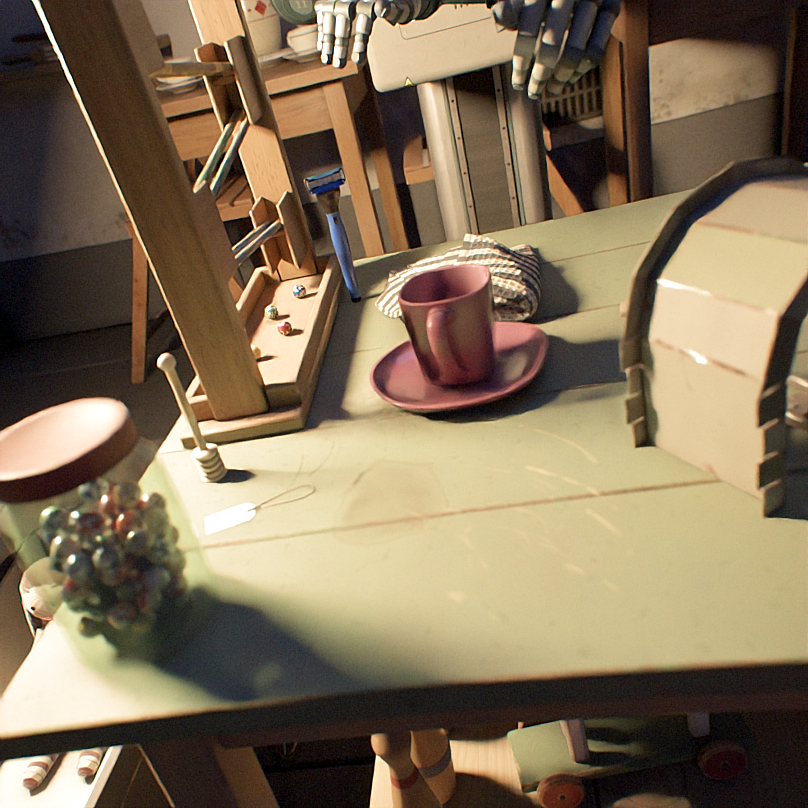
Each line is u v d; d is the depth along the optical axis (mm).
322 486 587
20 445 434
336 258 938
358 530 531
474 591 457
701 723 757
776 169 500
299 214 925
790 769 759
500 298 730
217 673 451
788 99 2298
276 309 859
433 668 416
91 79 547
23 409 2484
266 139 884
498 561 474
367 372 734
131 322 2959
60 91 2553
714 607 411
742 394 444
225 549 548
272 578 510
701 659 386
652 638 402
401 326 807
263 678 439
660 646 397
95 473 414
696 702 470
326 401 703
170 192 583
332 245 2734
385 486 568
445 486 551
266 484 608
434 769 765
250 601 496
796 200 445
